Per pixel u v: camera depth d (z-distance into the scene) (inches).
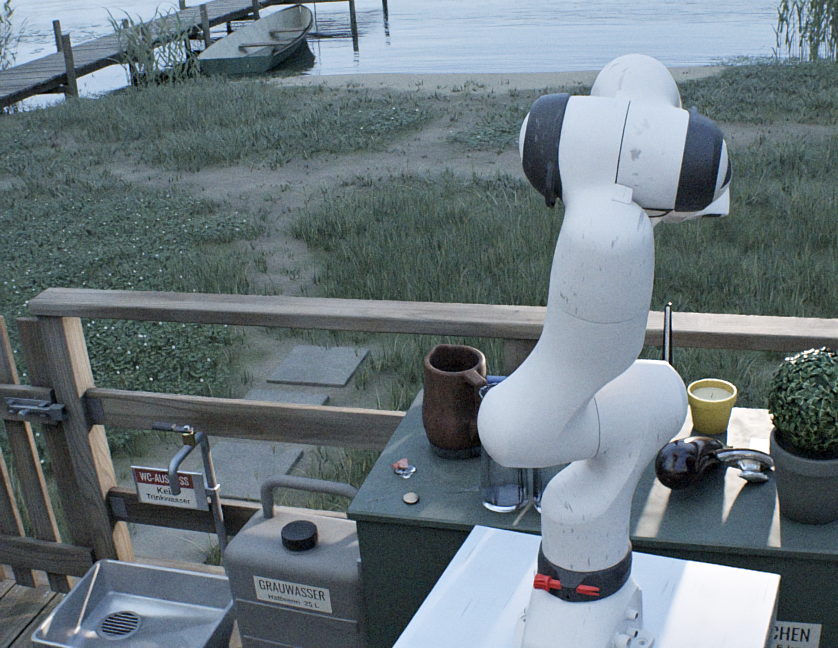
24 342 97.58
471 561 62.47
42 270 268.99
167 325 226.29
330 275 253.60
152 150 387.24
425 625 57.43
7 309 246.43
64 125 460.49
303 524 85.82
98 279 258.09
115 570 102.13
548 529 52.13
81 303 92.38
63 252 281.60
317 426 91.94
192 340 220.73
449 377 73.43
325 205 306.85
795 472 63.30
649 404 48.98
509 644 55.46
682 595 57.85
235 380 205.02
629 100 43.85
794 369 62.63
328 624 84.62
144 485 97.77
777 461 64.38
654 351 200.90
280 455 176.29
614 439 49.06
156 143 410.68
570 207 43.70
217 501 96.55
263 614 86.92
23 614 109.14
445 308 85.08
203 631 97.29
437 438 75.43
